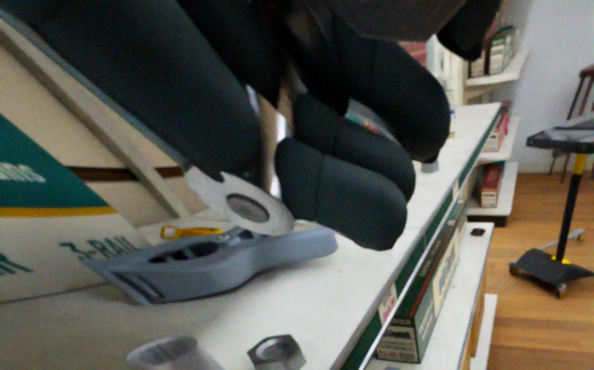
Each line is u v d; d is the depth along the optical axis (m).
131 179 0.444
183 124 0.051
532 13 3.341
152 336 0.262
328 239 0.322
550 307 1.876
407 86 0.075
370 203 0.065
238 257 0.299
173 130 0.051
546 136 1.749
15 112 0.394
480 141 0.796
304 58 0.073
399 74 0.075
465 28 0.073
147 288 0.288
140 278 0.284
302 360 0.224
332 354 0.234
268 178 0.059
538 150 3.844
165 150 0.057
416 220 0.423
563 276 1.888
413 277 0.373
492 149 2.538
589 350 1.589
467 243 1.380
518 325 1.769
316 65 0.073
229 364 0.233
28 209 0.299
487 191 2.727
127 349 0.250
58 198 0.308
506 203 2.874
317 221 0.066
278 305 0.288
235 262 0.296
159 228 0.427
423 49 1.080
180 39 0.050
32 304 0.291
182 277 0.284
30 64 0.402
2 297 0.290
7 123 0.301
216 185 0.059
